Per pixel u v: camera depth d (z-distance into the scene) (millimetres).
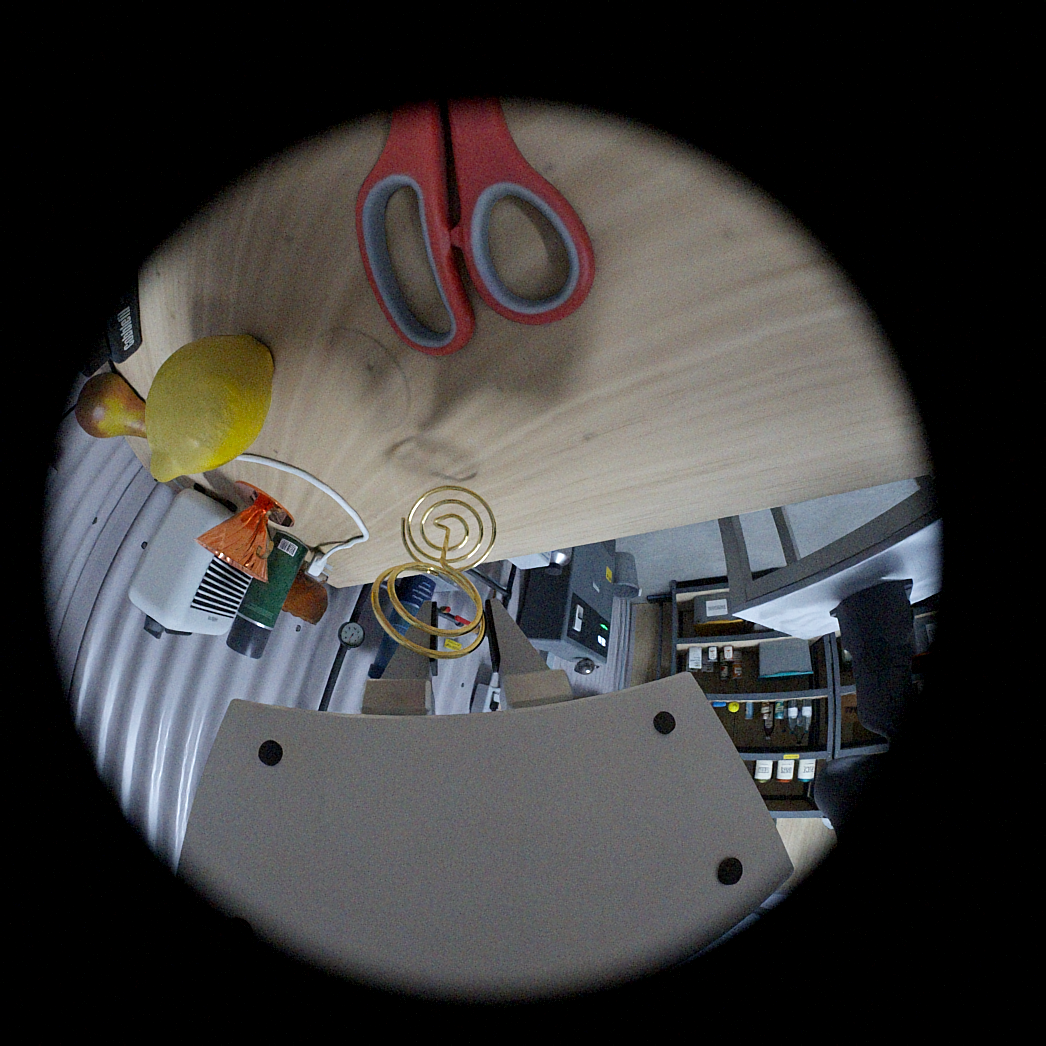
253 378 85
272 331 90
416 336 83
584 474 140
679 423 96
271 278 65
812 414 61
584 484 147
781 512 579
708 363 70
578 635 1098
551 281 65
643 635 2296
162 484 367
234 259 52
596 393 98
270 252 54
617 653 2097
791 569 310
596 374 91
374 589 88
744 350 59
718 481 113
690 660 1634
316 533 332
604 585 1383
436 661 90
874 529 163
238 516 253
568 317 74
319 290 73
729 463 101
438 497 194
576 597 1126
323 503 247
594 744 52
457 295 68
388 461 170
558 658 1421
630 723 56
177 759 283
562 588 1121
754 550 1328
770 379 62
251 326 86
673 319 62
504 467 152
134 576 202
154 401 53
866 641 189
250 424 94
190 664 384
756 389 68
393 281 68
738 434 87
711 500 125
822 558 251
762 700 1119
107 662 219
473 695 979
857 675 193
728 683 1568
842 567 212
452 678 922
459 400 118
